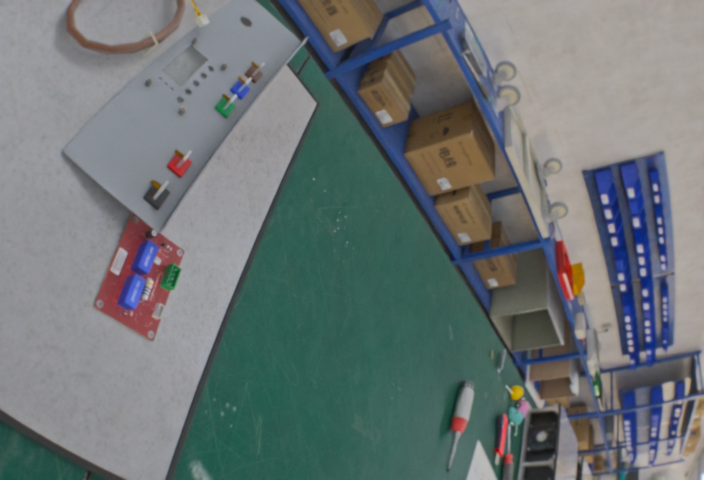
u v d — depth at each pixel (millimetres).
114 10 418
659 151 2633
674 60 2120
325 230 687
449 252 3210
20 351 292
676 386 4115
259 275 558
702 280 3367
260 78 566
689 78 2159
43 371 306
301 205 652
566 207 2517
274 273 581
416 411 804
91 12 392
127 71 429
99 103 397
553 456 1237
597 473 6260
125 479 339
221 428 459
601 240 3368
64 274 343
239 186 545
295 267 616
